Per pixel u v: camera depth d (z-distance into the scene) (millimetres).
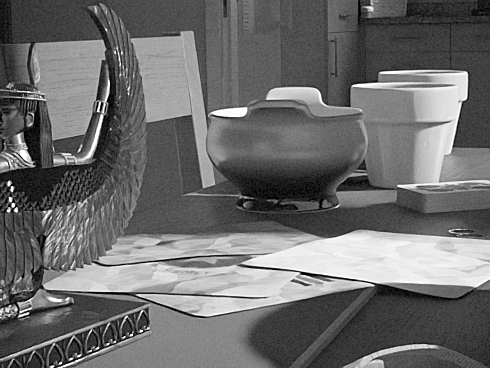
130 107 661
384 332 638
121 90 649
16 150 577
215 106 3955
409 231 934
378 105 1137
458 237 901
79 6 4100
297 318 655
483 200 1035
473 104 6343
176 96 1310
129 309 609
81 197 608
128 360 580
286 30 6068
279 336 619
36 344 546
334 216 1010
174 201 1108
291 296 698
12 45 1031
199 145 1351
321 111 1113
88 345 580
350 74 6369
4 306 588
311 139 998
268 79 4657
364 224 969
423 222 973
